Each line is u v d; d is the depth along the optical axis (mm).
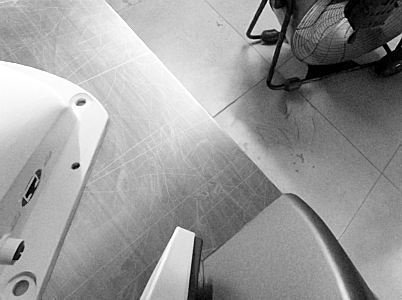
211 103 1327
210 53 1464
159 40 1419
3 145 207
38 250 241
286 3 1125
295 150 1326
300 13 1122
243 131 1302
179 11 1544
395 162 1446
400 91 1705
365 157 1412
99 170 291
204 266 66
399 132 1548
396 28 1577
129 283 254
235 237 69
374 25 1331
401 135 1542
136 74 353
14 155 211
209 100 1332
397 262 1201
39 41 340
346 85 1611
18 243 215
